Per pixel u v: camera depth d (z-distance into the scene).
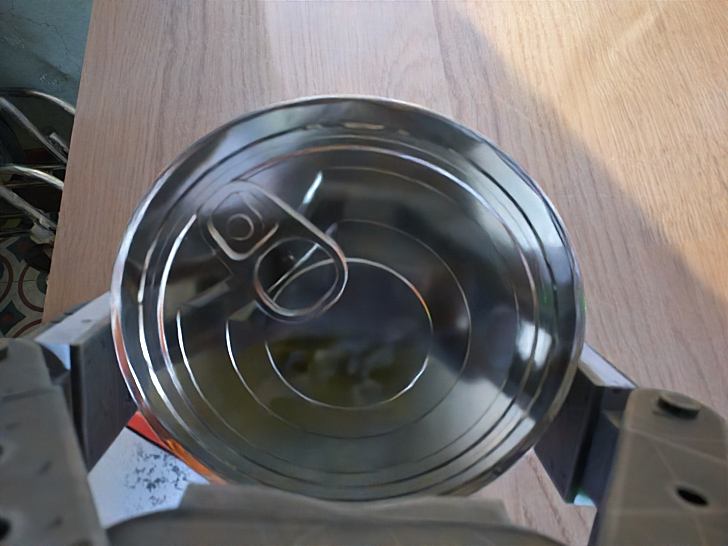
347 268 0.077
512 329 0.080
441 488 0.091
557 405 0.083
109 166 0.390
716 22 0.423
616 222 0.358
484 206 0.073
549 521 0.290
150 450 0.110
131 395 0.082
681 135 0.383
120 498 0.107
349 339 0.081
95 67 0.427
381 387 0.084
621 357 0.323
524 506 0.293
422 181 0.072
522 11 0.435
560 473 0.083
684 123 0.387
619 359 0.323
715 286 0.338
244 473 0.090
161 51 0.431
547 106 0.397
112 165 0.390
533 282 0.077
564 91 0.402
